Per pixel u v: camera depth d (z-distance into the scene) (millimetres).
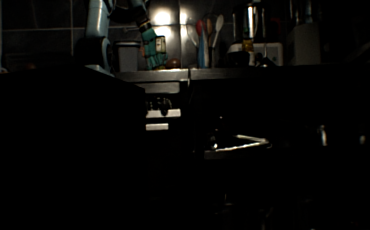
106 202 1974
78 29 3625
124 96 2145
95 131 1941
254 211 3239
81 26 3628
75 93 1867
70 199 1829
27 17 3617
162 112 3003
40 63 3592
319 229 3041
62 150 1856
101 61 2484
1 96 1950
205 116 3606
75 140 1847
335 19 3233
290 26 3435
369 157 2791
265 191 3575
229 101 3575
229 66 3098
